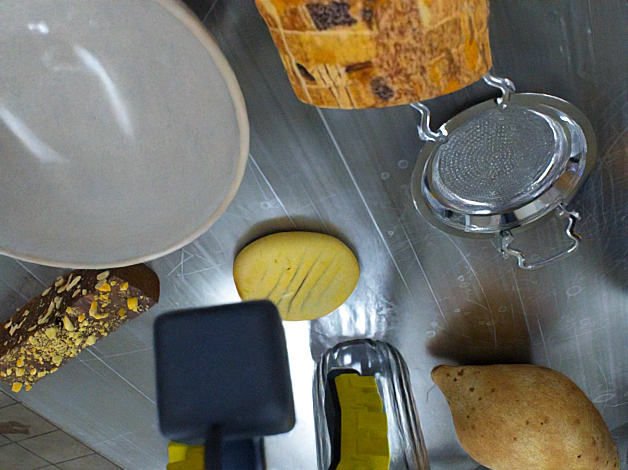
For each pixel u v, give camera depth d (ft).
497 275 1.205
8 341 1.126
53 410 1.441
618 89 0.916
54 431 6.827
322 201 1.034
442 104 0.915
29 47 0.768
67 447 7.110
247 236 1.079
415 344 1.351
